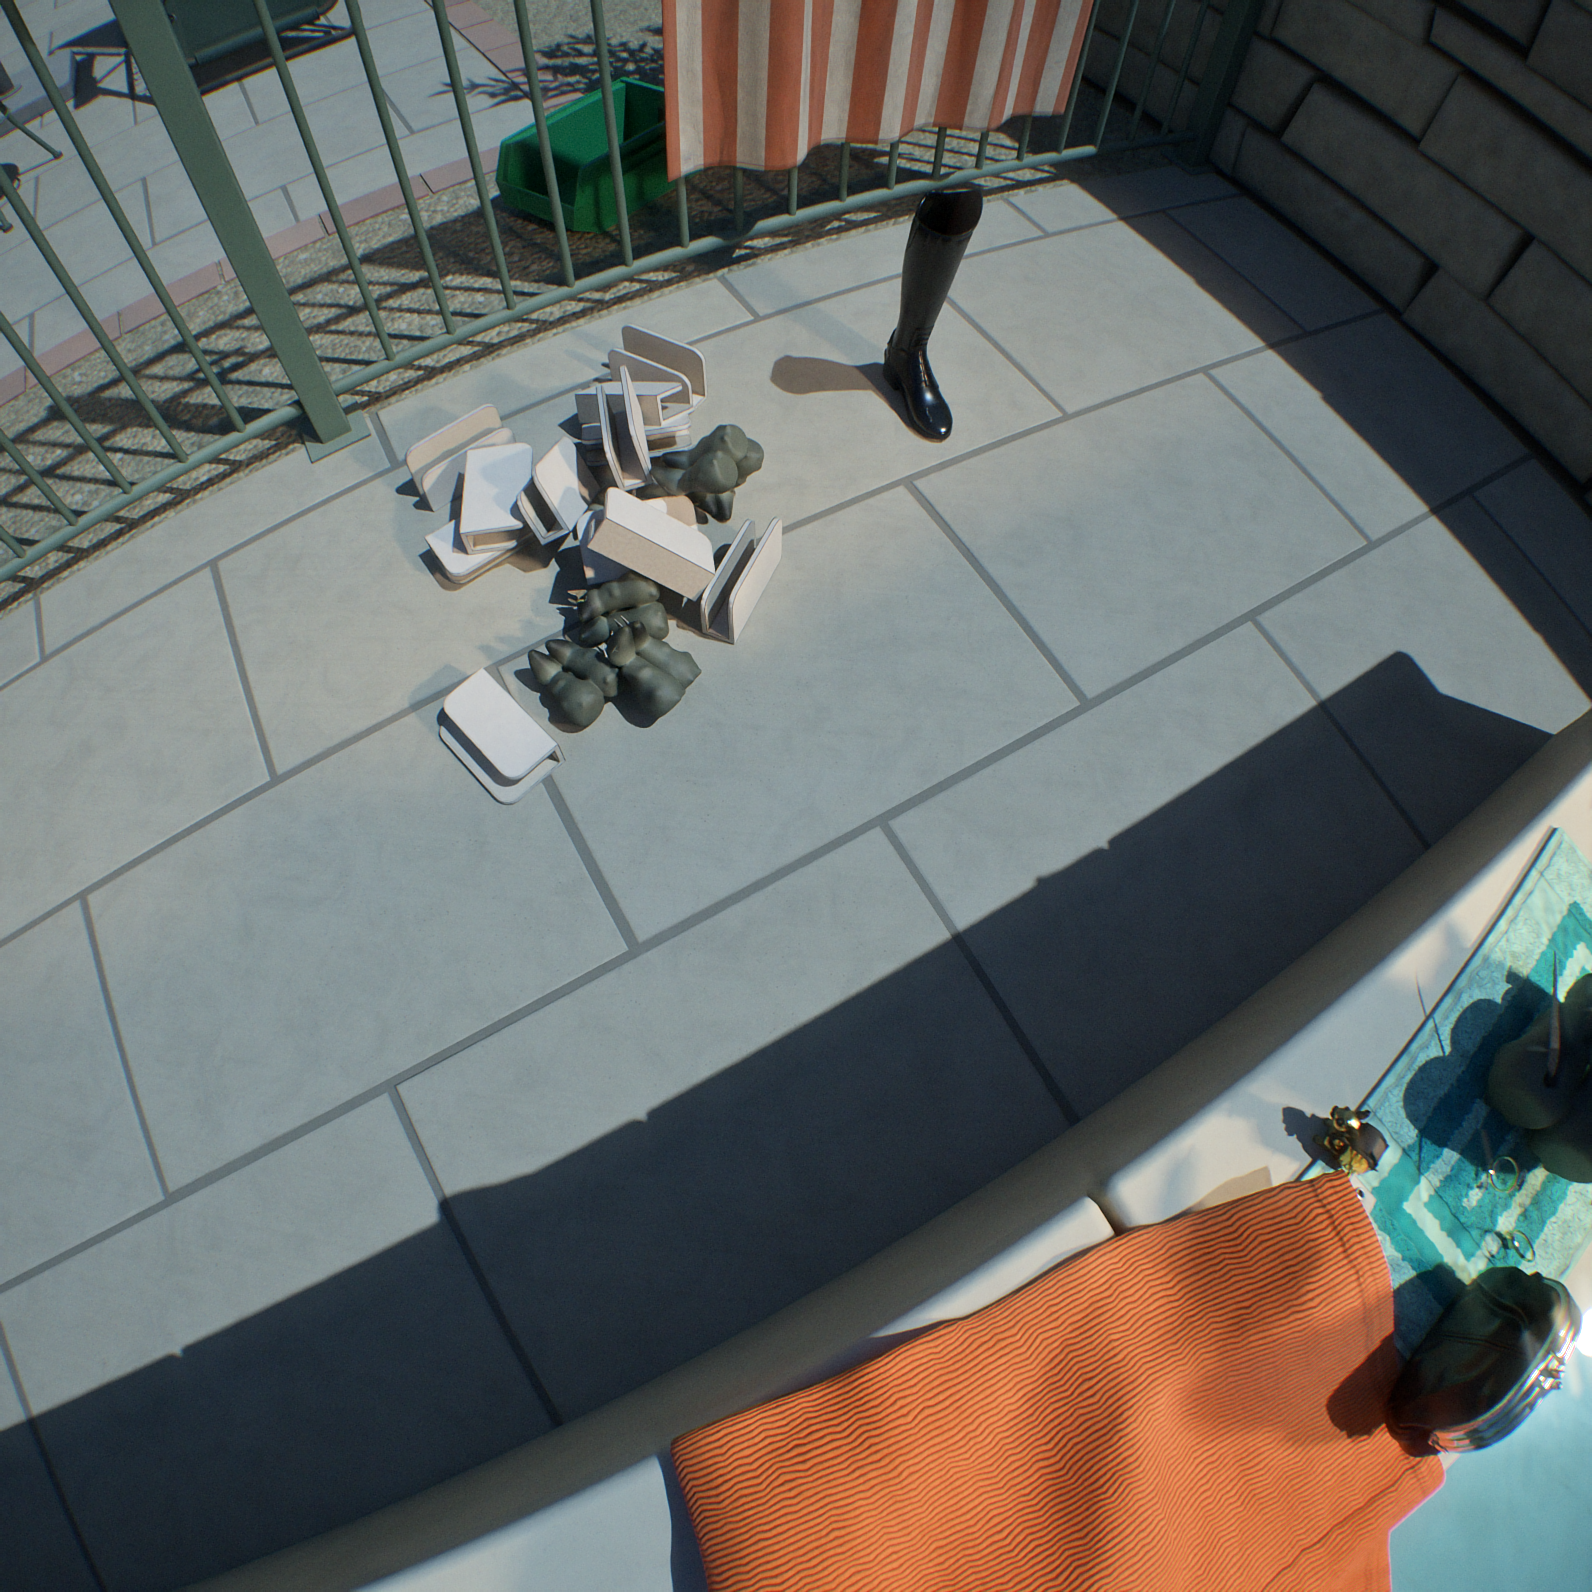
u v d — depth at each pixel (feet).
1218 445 4.216
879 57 3.636
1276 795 3.491
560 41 5.900
